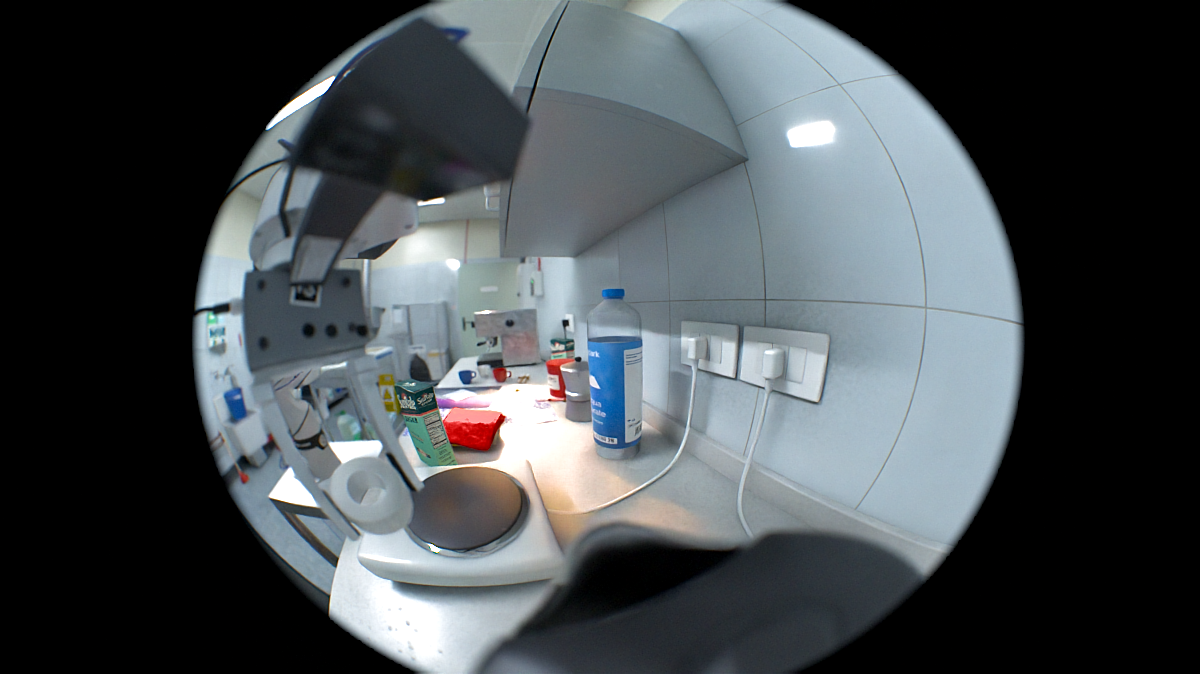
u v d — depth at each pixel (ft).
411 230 0.379
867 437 0.439
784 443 0.772
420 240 9.606
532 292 5.728
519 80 0.324
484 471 0.824
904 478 0.243
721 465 1.045
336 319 0.240
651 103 0.495
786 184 0.614
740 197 0.837
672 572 0.186
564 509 0.865
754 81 0.422
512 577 0.385
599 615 0.236
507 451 1.333
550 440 1.505
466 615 0.215
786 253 0.719
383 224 0.299
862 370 0.491
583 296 2.910
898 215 0.265
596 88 0.414
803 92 0.282
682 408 1.418
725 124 0.643
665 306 1.489
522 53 1.521
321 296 0.208
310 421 0.868
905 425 0.308
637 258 1.715
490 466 0.906
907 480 0.227
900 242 0.295
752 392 0.947
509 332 3.491
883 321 0.412
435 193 0.185
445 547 0.383
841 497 0.461
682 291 1.326
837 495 0.481
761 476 0.809
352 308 0.277
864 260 0.439
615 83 0.430
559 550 0.499
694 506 0.837
